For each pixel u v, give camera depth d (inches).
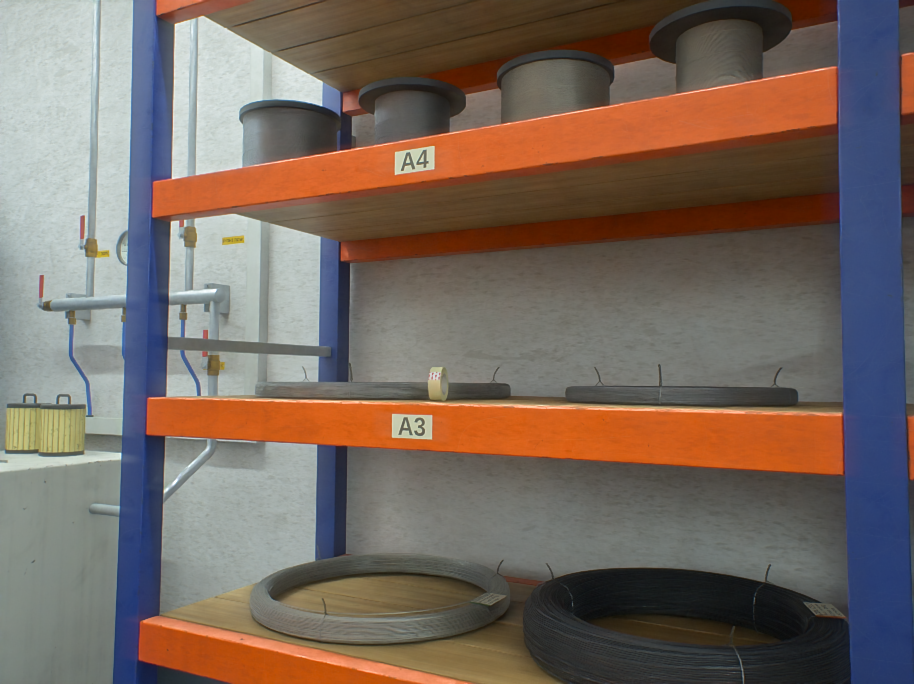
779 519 58.68
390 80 52.96
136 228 56.82
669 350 63.20
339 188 48.29
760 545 59.23
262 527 82.93
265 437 50.17
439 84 53.30
